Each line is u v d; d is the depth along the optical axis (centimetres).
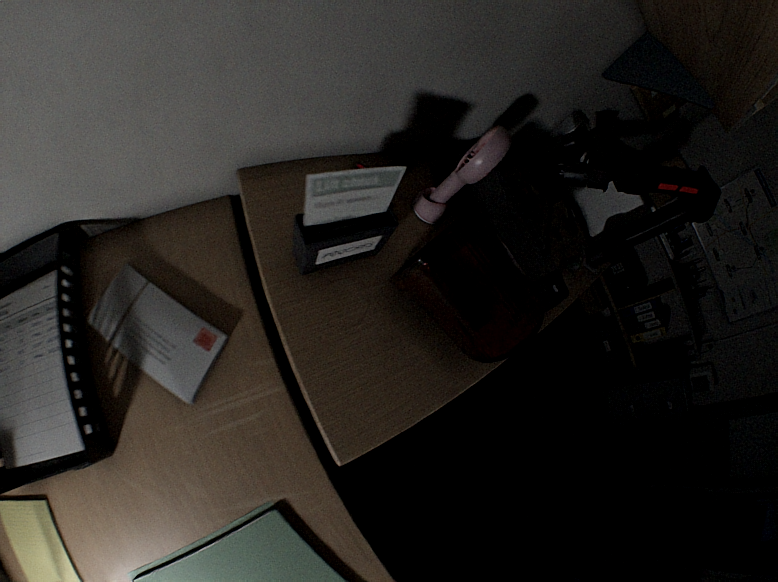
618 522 137.1
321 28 20.4
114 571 11.6
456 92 38.3
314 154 40.9
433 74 32.9
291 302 32.1
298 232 27.4
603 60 34.7
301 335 31.2
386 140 45.2
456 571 87.2
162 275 30.9
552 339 166.4
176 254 32.7
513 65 34.3
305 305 32.7
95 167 18.9
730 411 89.2
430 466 105.6
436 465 106.8
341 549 27.0
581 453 143.8
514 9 22.7
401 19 22.2
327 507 29.1
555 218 68.0
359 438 29.3
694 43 13.7
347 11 19.3
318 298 33.7
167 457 23.3
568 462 136.5
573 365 167.9
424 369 35.9
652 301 142.2
